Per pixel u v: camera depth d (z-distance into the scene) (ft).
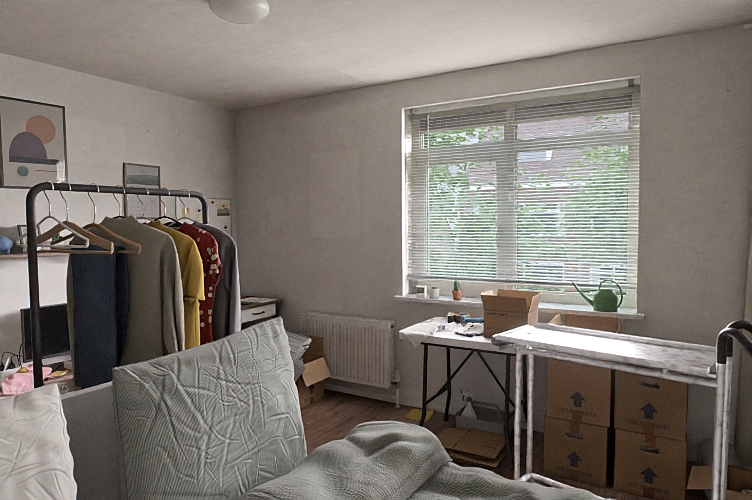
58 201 10.818
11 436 3.206
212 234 6.276
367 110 12.699
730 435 9.036
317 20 8.502
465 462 9.386
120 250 5.299
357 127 12.876
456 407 11.819
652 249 9.563
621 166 9.957
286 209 14.229
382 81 12.203
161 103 12.953
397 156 12.318
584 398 8.548
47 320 10.211
